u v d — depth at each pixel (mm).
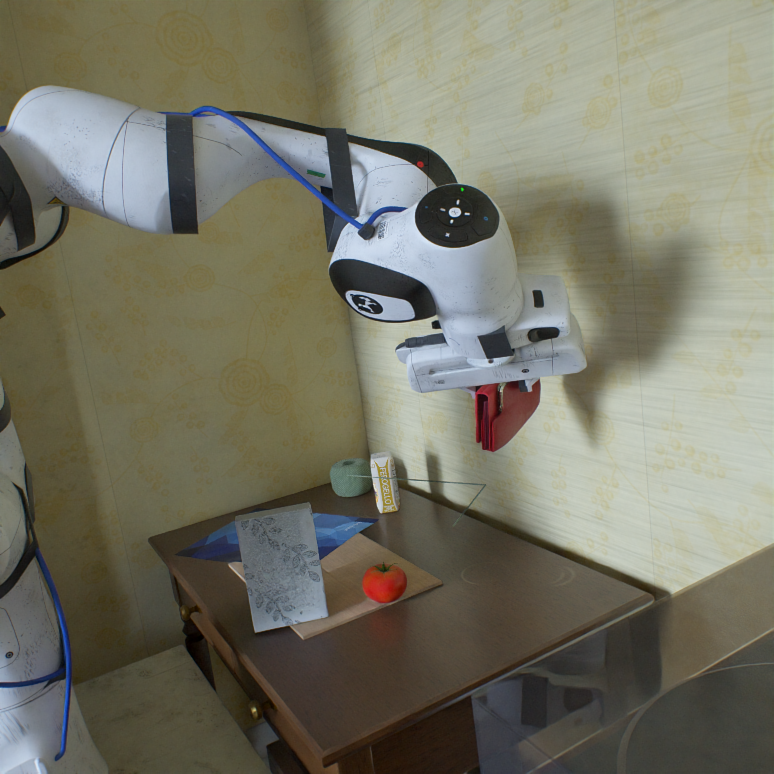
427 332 1315
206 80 1373
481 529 1189
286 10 1434
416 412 1408
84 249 1299
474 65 1057
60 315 1290
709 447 848
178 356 1399
